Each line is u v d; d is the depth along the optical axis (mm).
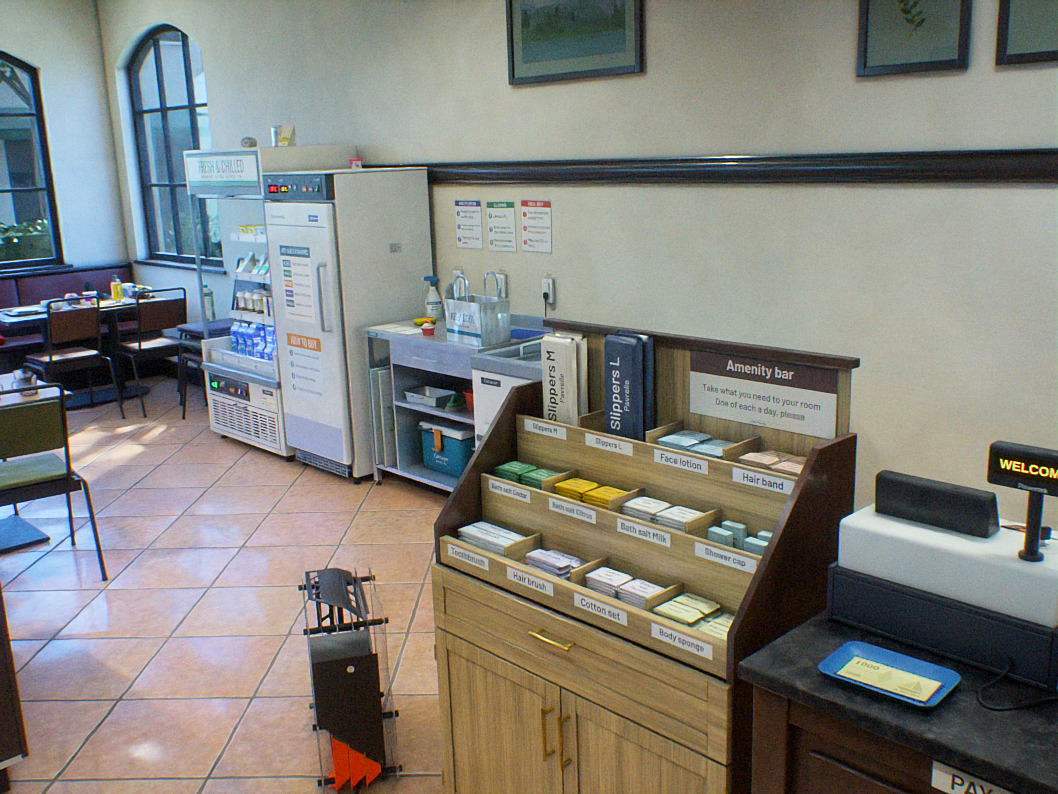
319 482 5630
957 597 1736
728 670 1934
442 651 2582
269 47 6561
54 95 8149
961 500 1776
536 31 4855
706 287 4434
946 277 3665
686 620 2036
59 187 8276
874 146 3768
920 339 3779
